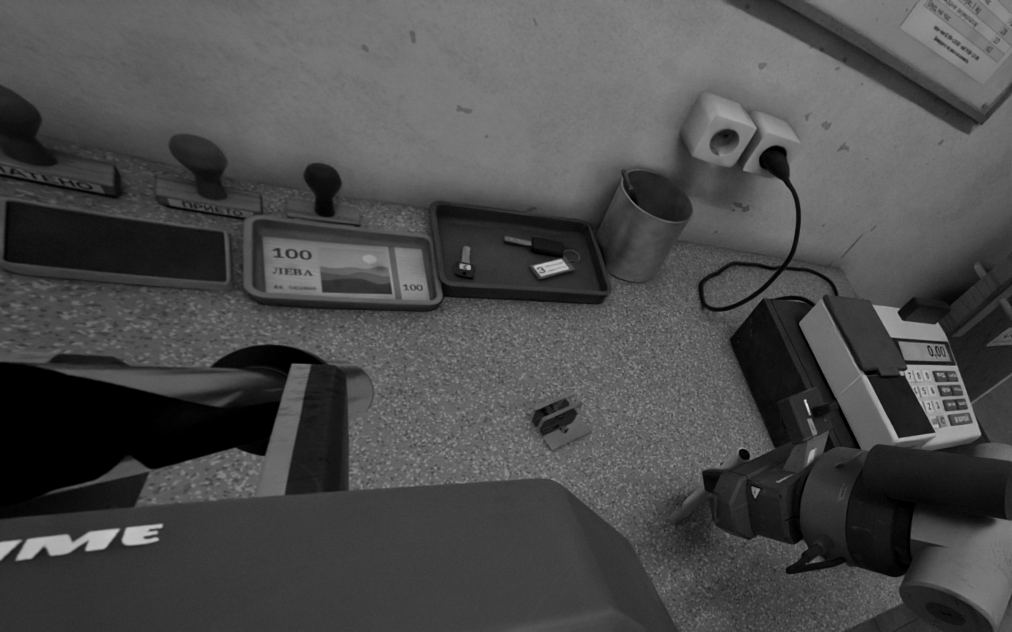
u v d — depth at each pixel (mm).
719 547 603
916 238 1108
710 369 741
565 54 529
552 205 696
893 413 647
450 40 475
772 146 693
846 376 673
